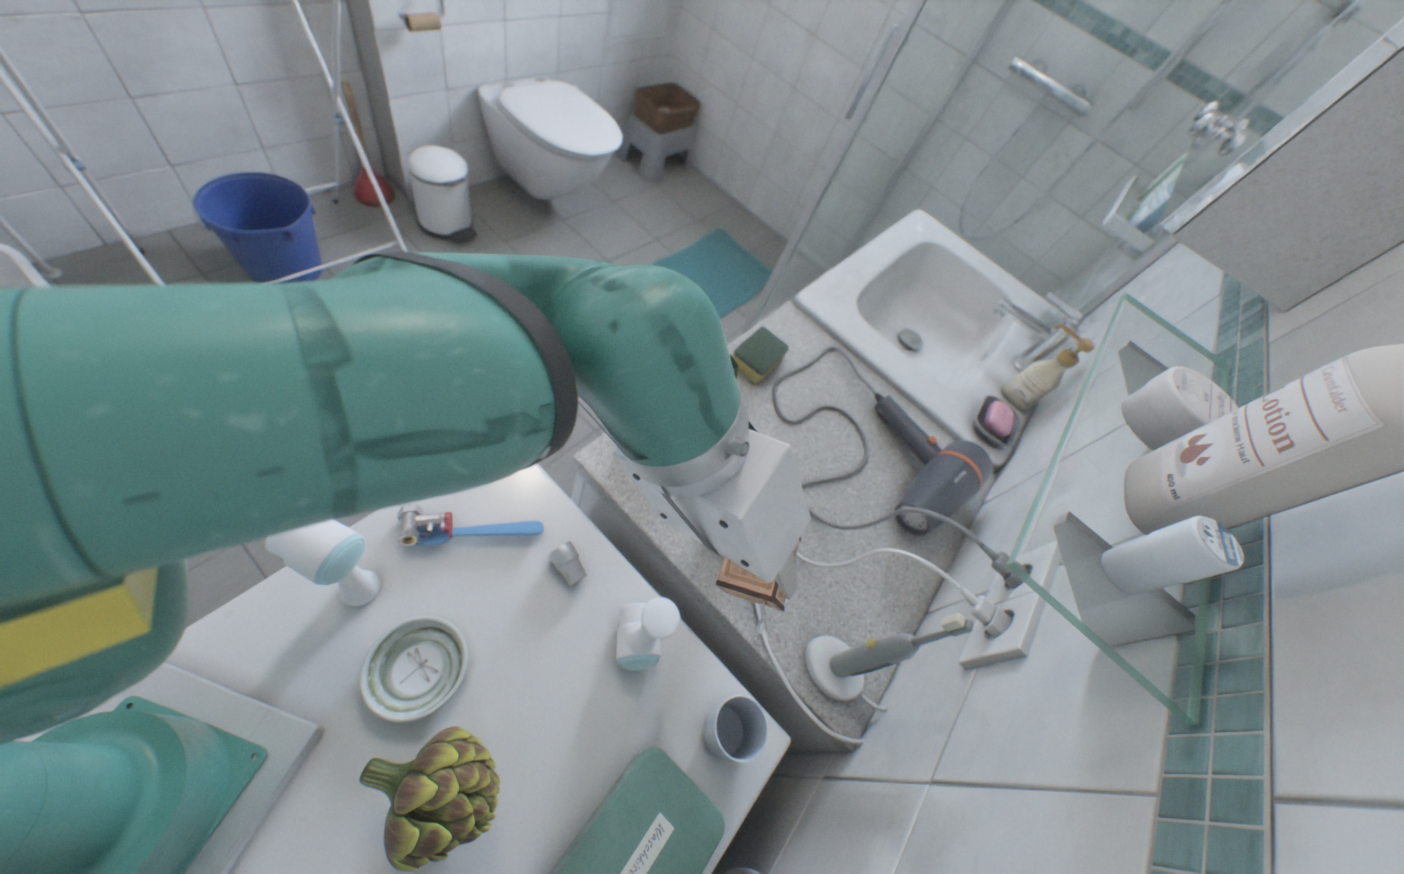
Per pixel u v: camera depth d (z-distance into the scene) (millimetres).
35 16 1207
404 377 153
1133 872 268
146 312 128
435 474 168
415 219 2012
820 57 2112
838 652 630
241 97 1586
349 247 1847
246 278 1662
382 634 514
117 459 117
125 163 1493
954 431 926
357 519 1364
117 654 167
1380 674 246
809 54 2134
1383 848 203
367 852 444
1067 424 424
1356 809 218
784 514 318
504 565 603
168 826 359
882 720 595
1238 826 247
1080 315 972
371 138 1949
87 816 316
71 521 116
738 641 644
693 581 647
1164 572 308
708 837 456
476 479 182
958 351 1272
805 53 2142
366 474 154
